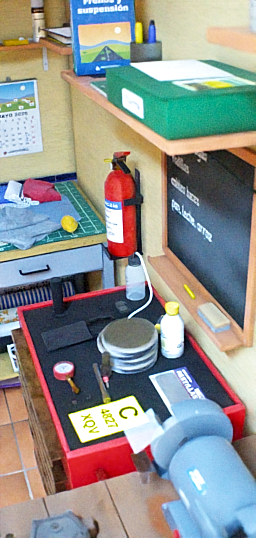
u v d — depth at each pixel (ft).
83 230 7.631
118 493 3.773
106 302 5.852
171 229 5.644
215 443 3.311
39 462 5.744
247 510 2.768
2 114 8.580
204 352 5.481
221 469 3.120
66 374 4.756
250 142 3.155
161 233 6.022
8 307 9.473
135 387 4.690
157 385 4.694
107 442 4.126
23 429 8.351
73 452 4.041
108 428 4.271
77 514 3.618
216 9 3.965
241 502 2.933
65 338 5.223
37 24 7.722
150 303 5.815
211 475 3.100
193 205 5.015
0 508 3.654
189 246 5.282
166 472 3.572
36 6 7.600
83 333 5.259
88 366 4.946
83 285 10.129
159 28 5.017
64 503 3.700
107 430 4.252
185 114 2.998
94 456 4.067
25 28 8.131
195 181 4.876
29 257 7.315
